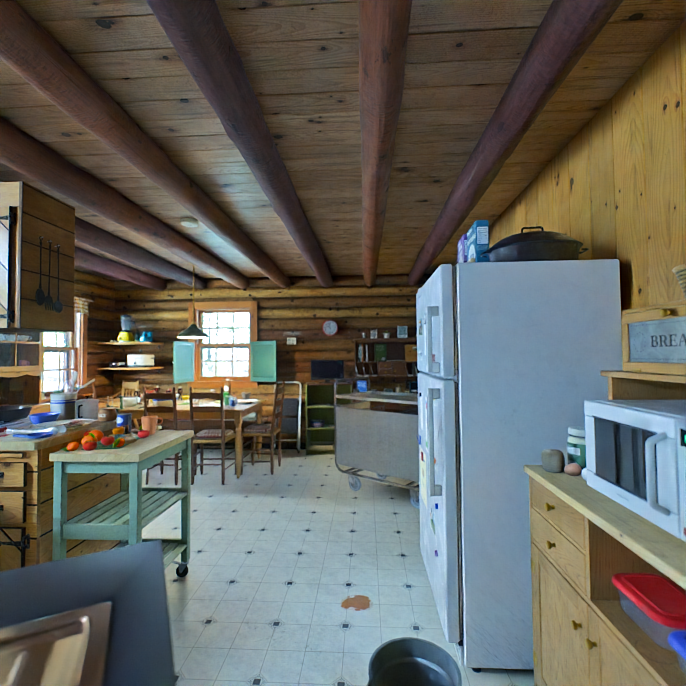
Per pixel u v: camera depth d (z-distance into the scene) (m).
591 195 1.864
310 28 1.330
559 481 1.299
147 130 1.918
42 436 1.850
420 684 1.390
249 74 1.545
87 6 1.239
